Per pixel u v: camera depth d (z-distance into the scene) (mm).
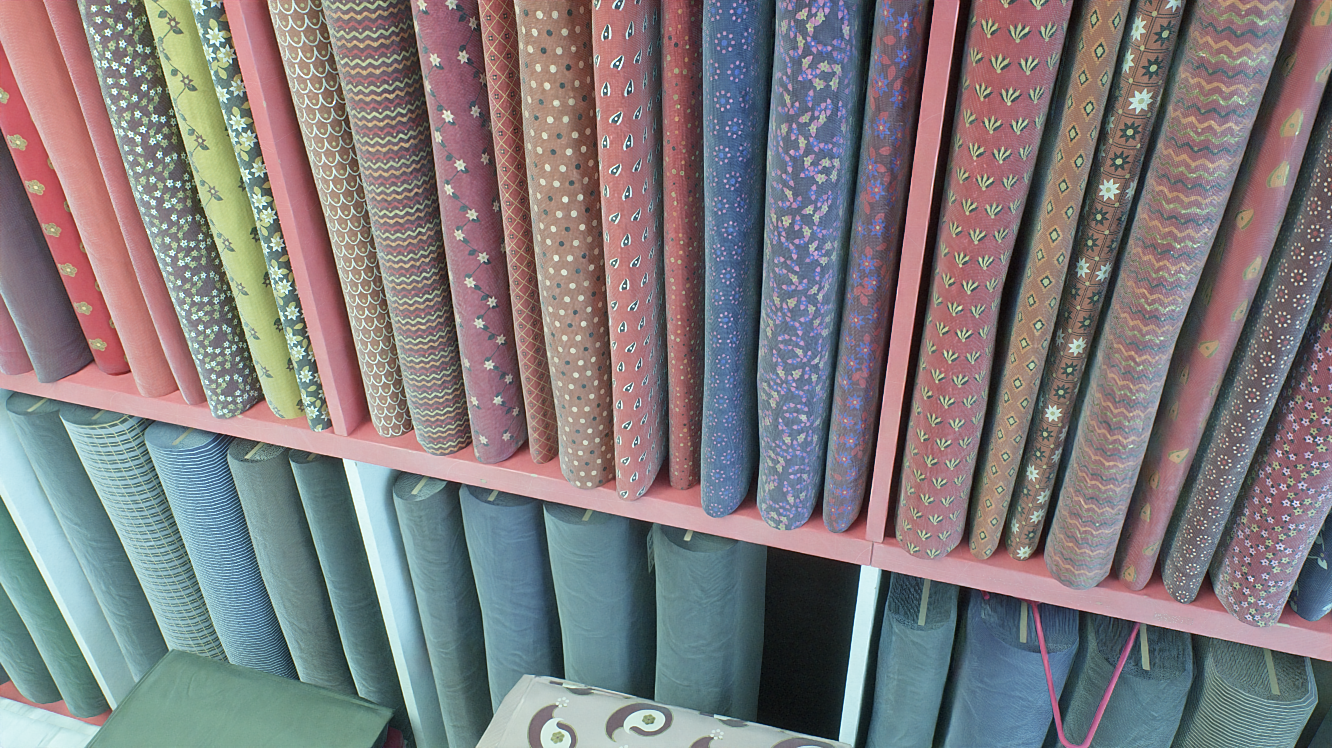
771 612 1594
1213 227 765
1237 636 968
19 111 1093
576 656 1335
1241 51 686
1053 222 804
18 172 1176
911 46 769
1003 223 813
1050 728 1289
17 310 1224
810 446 998
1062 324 876
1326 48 684
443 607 1365
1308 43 688
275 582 1429
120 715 1435
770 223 866
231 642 1553
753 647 1428
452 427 1143
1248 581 923
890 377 924
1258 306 813
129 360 1232
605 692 1277
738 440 1023
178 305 1127
